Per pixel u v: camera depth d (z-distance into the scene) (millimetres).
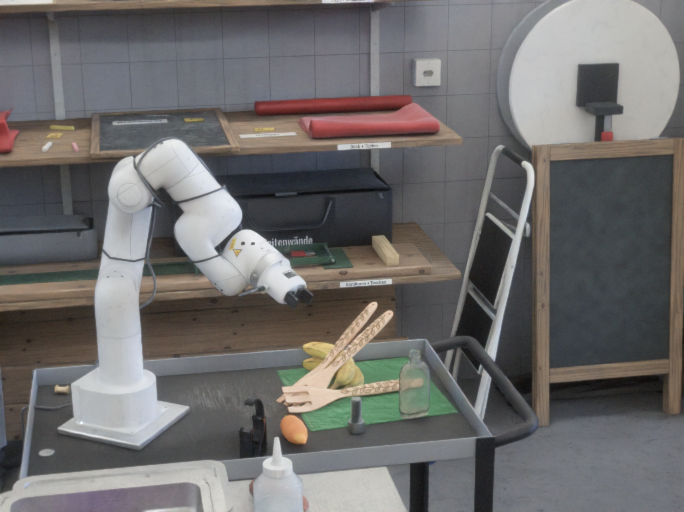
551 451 3948
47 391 2432
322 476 2022
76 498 1586
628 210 4031
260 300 4183
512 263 3901
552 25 3984
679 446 3975
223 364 2521
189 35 3944
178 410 2313
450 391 2408
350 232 3918
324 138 3635
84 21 3870
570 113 4087
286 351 2539
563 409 4251
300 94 4070
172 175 2117
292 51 4021
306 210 3869
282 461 1705
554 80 4042
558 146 3938
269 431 2252
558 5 4116
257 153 3528
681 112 4343
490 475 2168
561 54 4019
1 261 3835
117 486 1599
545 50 4005
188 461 2141
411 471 2683
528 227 3861
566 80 4049
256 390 2428
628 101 4112
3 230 3823
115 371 2216
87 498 1588
